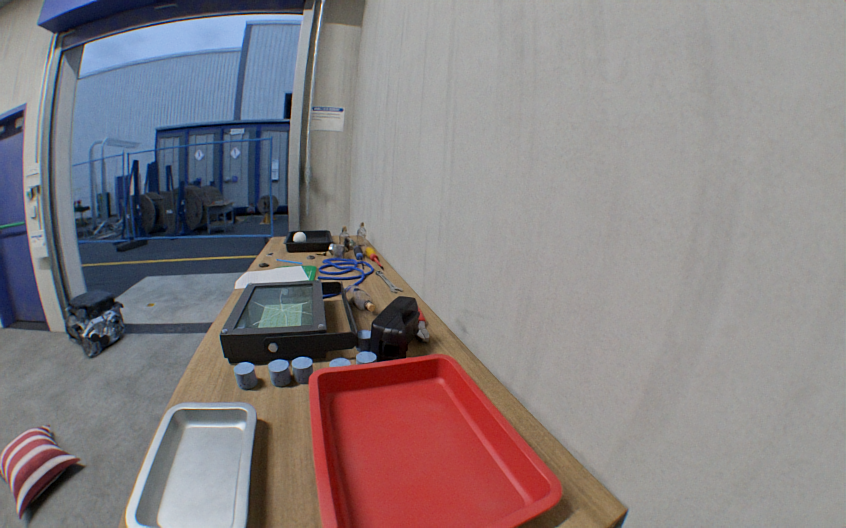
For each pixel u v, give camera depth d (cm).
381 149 110.9
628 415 21.5
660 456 17.4
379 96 114.2
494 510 20.7
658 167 18.8
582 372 27.5
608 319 24.7
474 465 26.1
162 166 756.6
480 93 43.3
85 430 74.2
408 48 76.6
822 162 6.1
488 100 41.5
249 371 34.1
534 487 21.5
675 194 17.6
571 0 22.7
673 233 18.1
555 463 25.9
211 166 832.2
